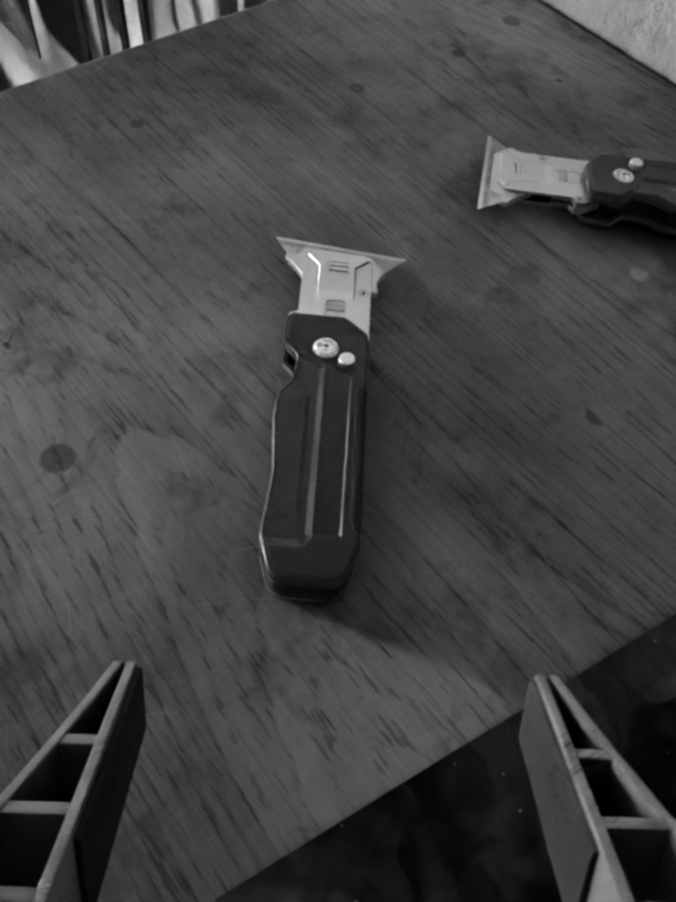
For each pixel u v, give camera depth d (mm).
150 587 271
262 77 440
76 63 1193
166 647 260
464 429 319
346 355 304
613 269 379
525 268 374
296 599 269
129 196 377
